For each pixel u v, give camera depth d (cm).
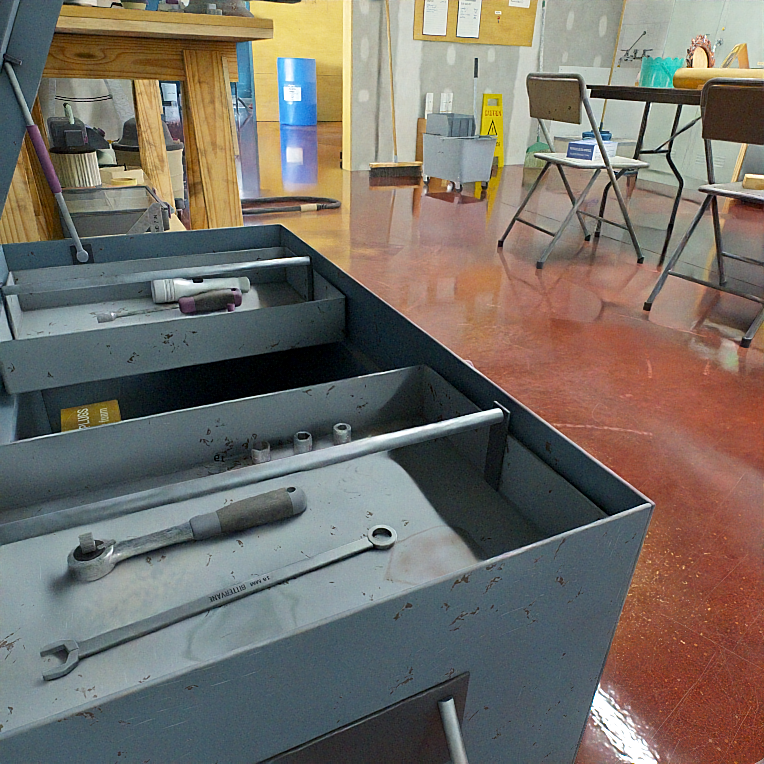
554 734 52.7
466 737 45.8
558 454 51.2
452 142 415.1
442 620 37.5
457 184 425.0
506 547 51.9
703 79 255.9
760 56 408.3
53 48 131.7
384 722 39.2
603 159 249.4
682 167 476.1
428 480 60.0
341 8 905.8
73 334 73.4
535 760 53.4
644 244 311.5
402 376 67.6
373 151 507.4
